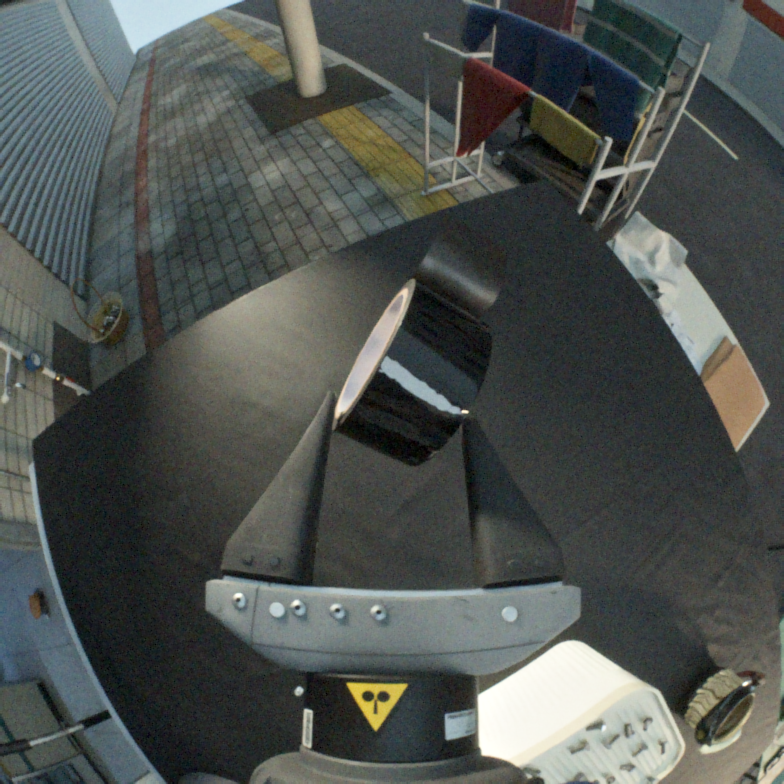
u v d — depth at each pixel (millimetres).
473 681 96
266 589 115
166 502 507
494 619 108
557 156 1760
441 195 1820
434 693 84
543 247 614
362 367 254
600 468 490
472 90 951
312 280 614
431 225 639
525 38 733
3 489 732
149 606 452
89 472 528
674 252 967
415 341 173
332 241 1752
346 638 104
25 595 1201
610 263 600
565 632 418
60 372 1349
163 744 353
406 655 100
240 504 503
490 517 146
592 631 413
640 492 473
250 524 141
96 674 395
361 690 84
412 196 1826
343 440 526
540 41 703
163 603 454
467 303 218
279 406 547
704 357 880
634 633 402
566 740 215
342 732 75
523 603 112
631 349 545
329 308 594
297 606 110
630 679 246
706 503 453
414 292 183
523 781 55
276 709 398
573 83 737
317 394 549
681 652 373
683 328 912
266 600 112
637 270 966
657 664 374
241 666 423
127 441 543
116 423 554
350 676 88
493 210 647
